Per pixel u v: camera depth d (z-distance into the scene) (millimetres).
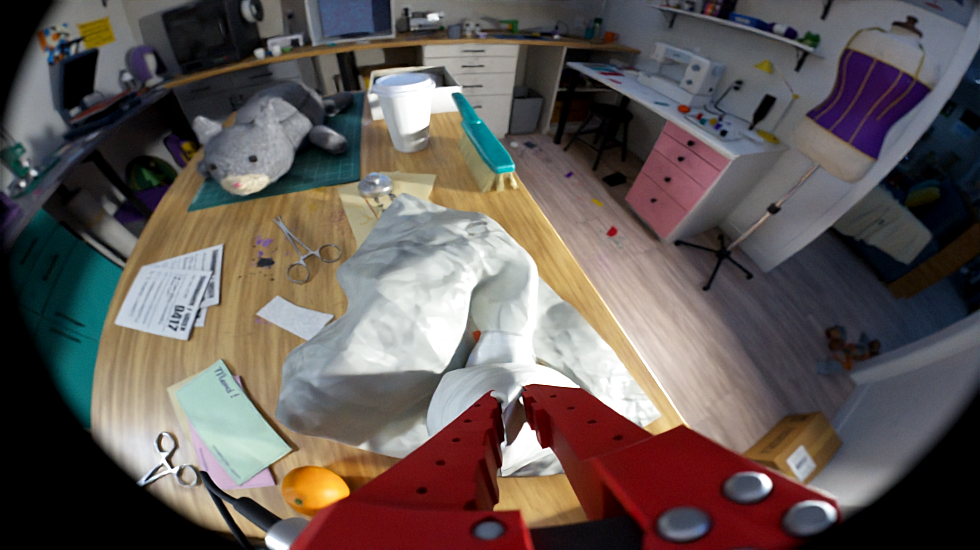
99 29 504
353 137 496
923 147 2245
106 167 565
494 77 1719
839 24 677
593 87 2109
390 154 465
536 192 1735
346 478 116
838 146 661
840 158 663
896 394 417
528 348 204
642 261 1378
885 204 1217
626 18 1847
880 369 612
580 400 63
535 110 2130
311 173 403
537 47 2017
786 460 412
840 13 646
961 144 1589
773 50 1028
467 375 138
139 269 209
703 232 1581
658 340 1032
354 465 128
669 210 1324
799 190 1120
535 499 122
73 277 326
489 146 403
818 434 459
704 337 1038
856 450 310
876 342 824
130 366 116
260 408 146
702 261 1398
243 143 292
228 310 213
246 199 341
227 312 211
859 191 825
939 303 996
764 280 1300
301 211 342
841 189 913
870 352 798
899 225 1120
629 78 1574
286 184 377
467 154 469
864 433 363
